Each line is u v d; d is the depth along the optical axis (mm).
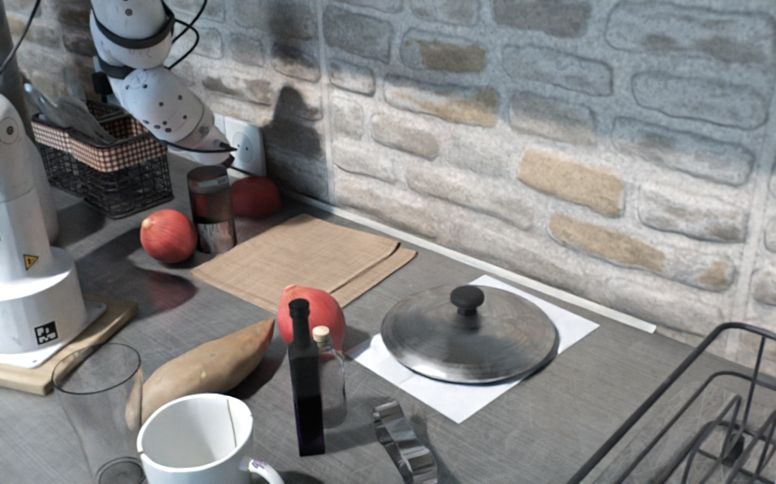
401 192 1141
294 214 1234
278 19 1178
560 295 998
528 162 972
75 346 916
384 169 1137
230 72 1303
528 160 971
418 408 822
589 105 894
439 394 839
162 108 1060
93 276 1086
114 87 1106
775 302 824
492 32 947
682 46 797
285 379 872
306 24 1143
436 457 758
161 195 1279
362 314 980
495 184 1022
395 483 731
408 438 731
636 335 922
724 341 884
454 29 981
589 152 915
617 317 952
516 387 846
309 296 880
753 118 776
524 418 803
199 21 1317
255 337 875
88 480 748
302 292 886
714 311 875
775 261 816
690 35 787
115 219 1241
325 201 1261
